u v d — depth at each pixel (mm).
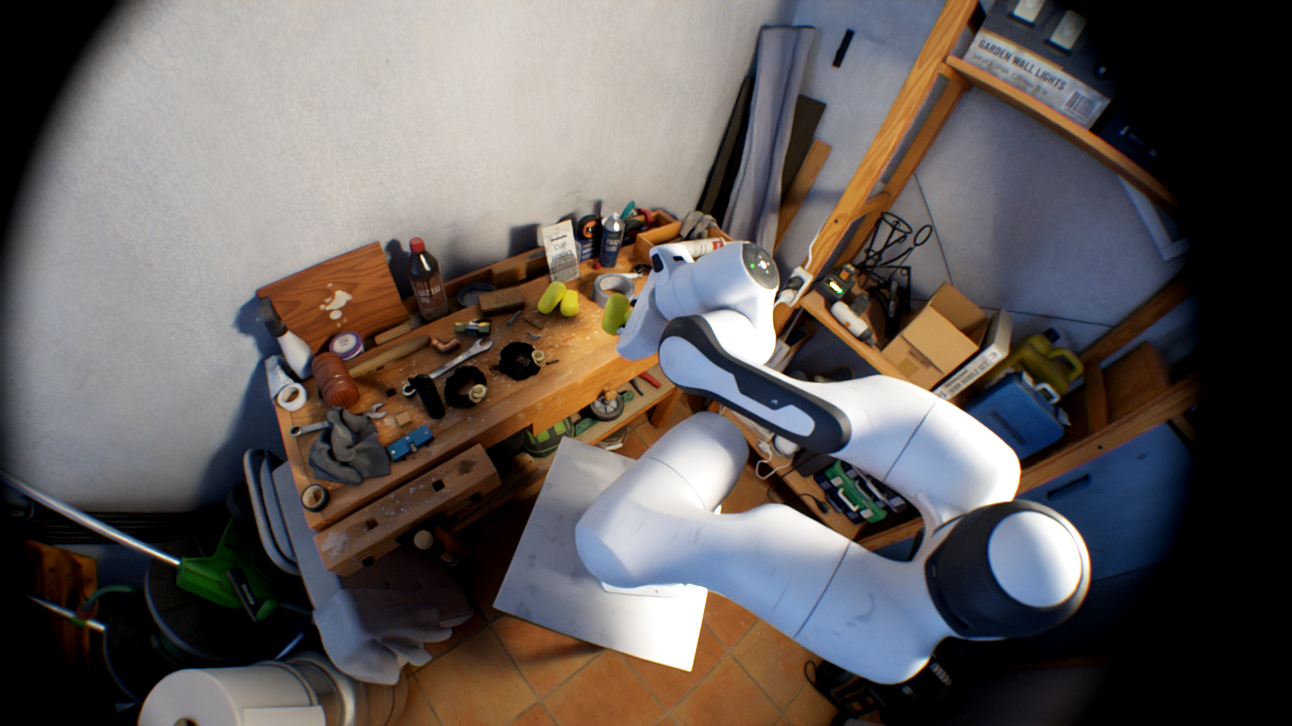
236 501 821
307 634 823
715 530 331
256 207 570
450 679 1079
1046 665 803
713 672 1182
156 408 647
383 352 782
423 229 863
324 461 595
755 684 1161
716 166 1351
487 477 689
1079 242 688
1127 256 595
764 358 500
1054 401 647
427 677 1070
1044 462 651
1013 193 786
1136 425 456
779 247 1561
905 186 1039
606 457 810
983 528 205
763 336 480
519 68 709
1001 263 893
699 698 1125
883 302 1141
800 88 1146
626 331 649
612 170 1103
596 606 629
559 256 985
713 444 417
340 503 612
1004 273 897
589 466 793
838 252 1352
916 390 329
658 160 1192
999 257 891
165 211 459
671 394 1547
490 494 1094
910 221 1079
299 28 423
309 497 607
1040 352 763
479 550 1361
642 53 846
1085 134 384
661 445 433
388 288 866
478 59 645
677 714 1089
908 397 322
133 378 572
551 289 935
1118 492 569
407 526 620
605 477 782
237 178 515
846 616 249
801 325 1429
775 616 289
